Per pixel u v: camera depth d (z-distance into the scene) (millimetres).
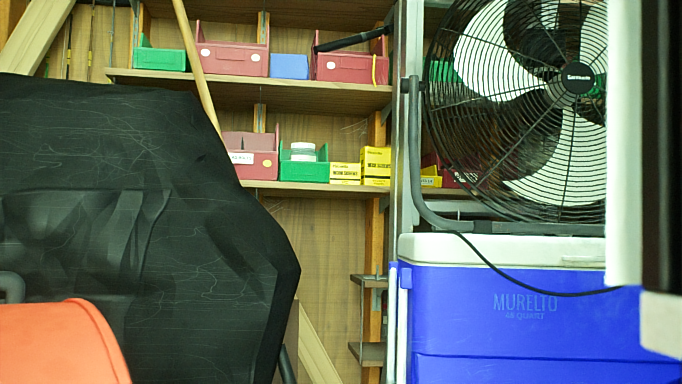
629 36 280
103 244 1266
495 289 1086
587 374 1084
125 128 1330
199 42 1805
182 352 1243
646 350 1082
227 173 1430
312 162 1711
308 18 2060
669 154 237
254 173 1705
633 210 278
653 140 242
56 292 1280
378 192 1758
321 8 1964
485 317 1083
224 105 2032
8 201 1239
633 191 278
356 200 2160
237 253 1303
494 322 1083
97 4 2067
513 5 1693
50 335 489
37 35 1870
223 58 1703
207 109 1615
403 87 1247
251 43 1984
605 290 1067
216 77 1700
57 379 440
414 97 1246
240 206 1378
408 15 1545
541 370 1084
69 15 2061
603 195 1221
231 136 1956
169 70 1688
